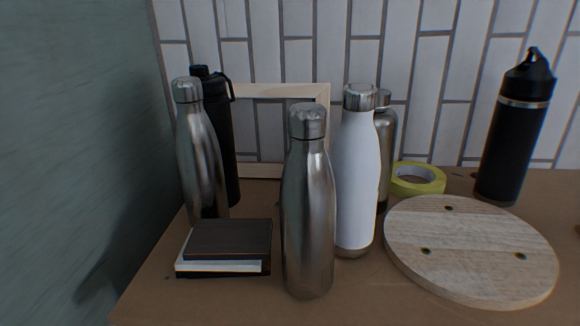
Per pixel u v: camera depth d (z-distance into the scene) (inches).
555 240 20.86
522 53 25.00
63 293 18.66
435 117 27.98
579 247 20.26
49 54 17.33
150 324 16.82
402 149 29.65
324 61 26.82
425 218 22.07
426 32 25.06
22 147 15.93
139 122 25.76
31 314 16.65
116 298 23.45
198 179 20.06
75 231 19.44
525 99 20.40
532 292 16.61
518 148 21.75
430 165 27.91
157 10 26.42
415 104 27.61
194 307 17.27
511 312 16.45
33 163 16.55
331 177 14.65
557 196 25.05
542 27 24.03
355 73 26.99
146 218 27.11
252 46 26.92
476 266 18.23
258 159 31.75
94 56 20.65
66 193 18.70
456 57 25.58
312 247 15.39
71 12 18.73
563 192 25.49
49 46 17.32
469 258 18.77
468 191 26.01
